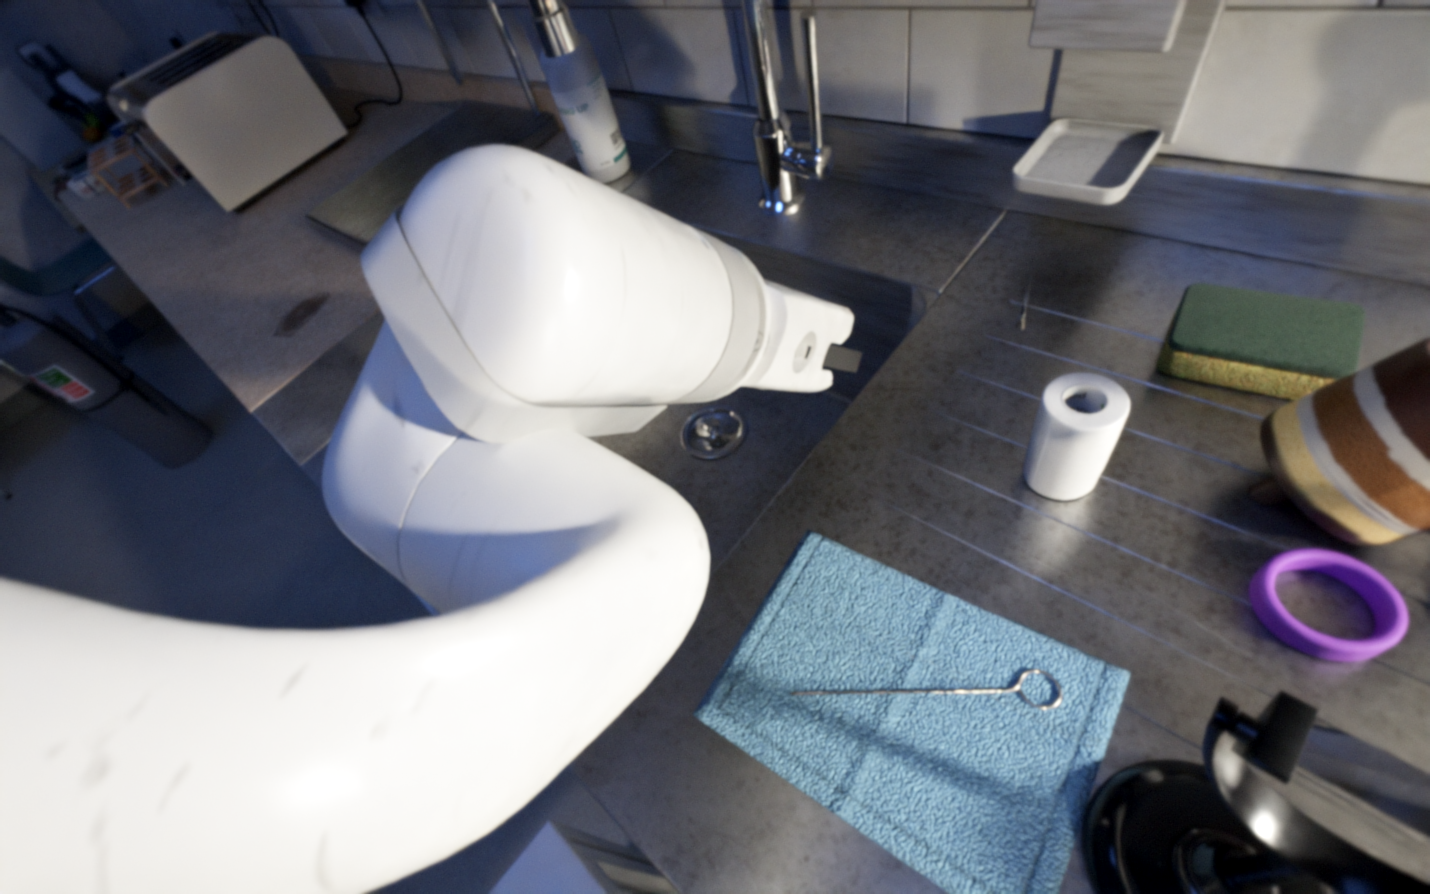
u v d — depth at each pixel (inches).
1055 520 15.77
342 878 4.58
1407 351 11.92
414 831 4.72
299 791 4.10
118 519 87.48
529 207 6.14
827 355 13.26
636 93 32.93
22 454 106.07
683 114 30.64
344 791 4.25
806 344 12.04
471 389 6.66
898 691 14.20
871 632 15.24
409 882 48.60
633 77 32.01
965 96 21.83
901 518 16.93
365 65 50.57
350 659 4.26
